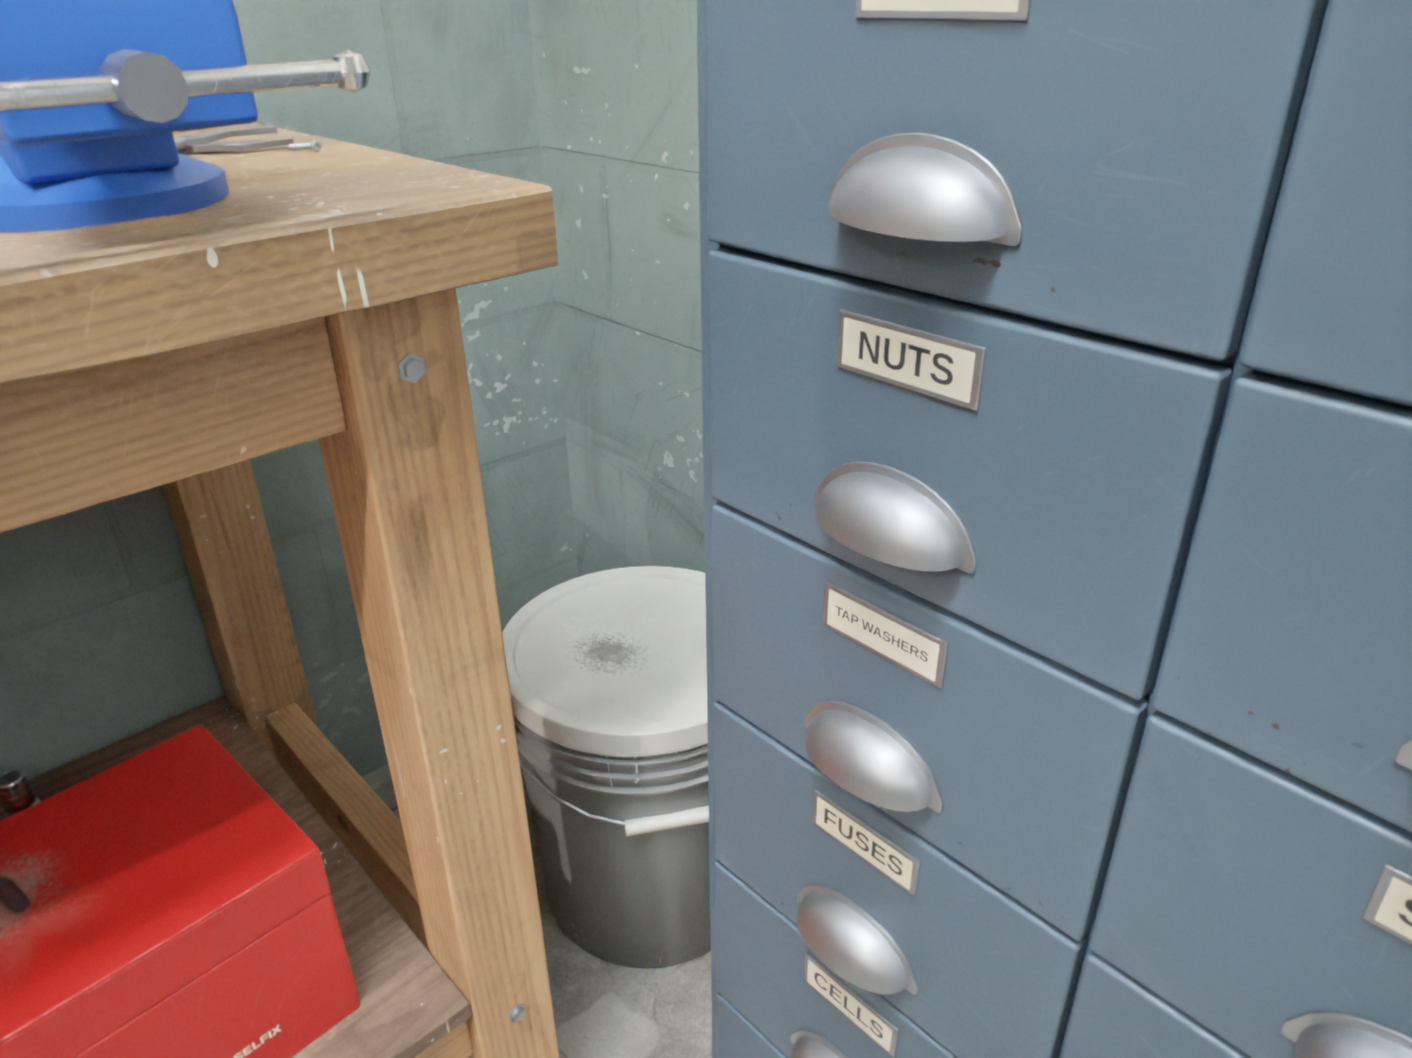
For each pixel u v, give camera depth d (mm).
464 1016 834
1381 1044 407
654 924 1099
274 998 759
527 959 862
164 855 738
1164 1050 502
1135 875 478
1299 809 405
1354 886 398
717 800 747
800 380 533
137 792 797
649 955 1128
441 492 635
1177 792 445
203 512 1034
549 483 1476
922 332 462
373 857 996
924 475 492
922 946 621
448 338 600
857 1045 716
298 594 1257
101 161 483
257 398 552
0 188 473
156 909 695
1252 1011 455
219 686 1227
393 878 963
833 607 572
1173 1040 495
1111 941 504
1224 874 441
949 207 408
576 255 1294
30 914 693
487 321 1308
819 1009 739
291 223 480
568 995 1114
